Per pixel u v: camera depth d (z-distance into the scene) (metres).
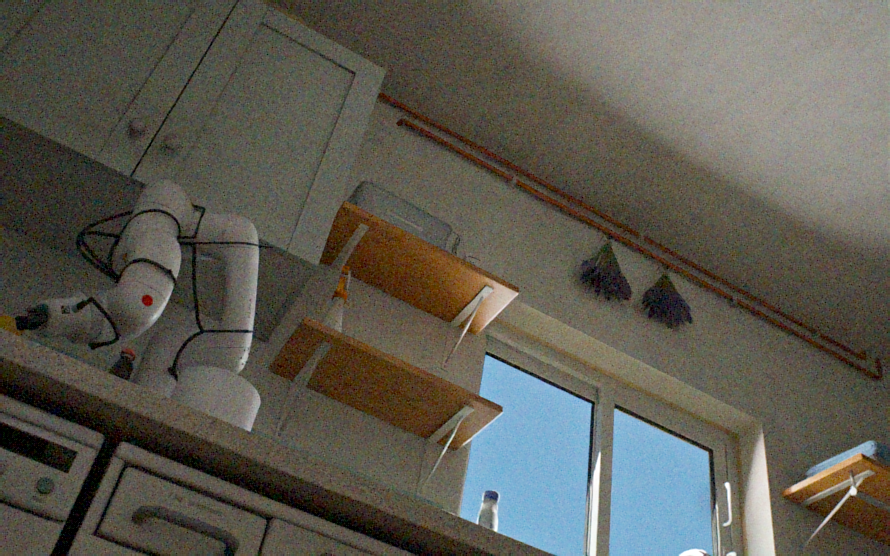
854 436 2.953
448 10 2.451
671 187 2.806
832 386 3.051
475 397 1.923
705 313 2.908
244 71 1.982
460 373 2.233
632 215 2.919
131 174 1.671
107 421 1.129
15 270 1.783
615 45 2.456
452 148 2.681
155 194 1.388
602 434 2.542
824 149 2.610
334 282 2.108
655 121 2.627
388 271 2.188
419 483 1.986
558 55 2.507
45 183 1.705
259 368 1.948
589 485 2.465
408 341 2.205
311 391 1.983
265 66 2.026
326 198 1.883
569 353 2.630
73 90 1.711
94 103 1.720
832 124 2.541
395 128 2.632
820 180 2.697
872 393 3.157
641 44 2.442
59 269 1.834
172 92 1.828
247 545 1.124
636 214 2.913
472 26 2.478
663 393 2.708
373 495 1.205
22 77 1.666
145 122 1.748
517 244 2.620
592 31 2.434
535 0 2.390
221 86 1.908
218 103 1.887
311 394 1.978
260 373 1.942
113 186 1.683
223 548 1.107
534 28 2.454
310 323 1.810
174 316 1.911
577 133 2.702
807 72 2.428
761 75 2.457
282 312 1.900
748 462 2.714
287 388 1.956
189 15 1.992
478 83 2.619
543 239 2.694
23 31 1.728
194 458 1.168
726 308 2.985
